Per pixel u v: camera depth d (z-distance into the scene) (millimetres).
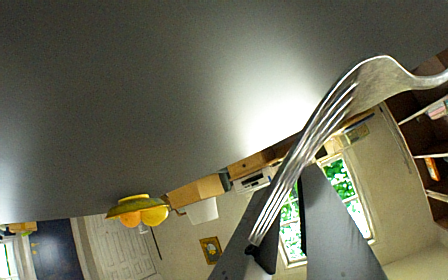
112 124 144
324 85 215
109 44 76
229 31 98
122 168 251
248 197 2278
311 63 157
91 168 210
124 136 171
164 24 80
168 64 108
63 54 67
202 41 100
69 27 56
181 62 111
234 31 100
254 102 201
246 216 54
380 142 1503
